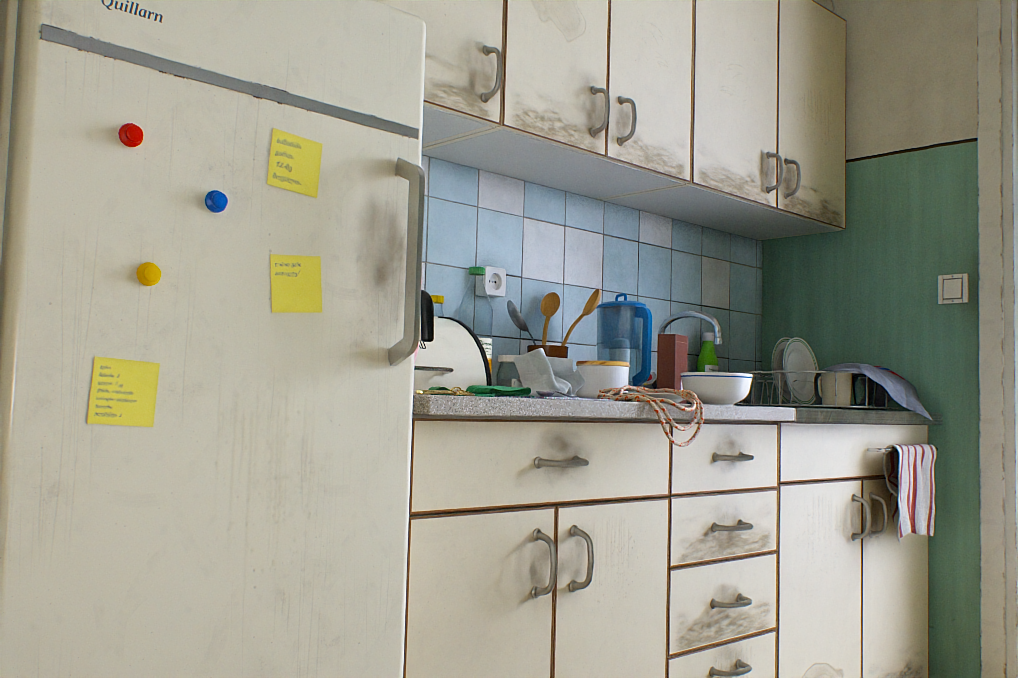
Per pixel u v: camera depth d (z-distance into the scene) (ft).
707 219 9.327
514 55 6.499
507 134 6.589
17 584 3.375
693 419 6.106
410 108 4.655
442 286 7.282
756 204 8.618
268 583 4.050
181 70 3.846
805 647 7.300
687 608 6.287
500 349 7.675
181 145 3.844
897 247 9.347
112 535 3.608
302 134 4.232
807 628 7.329
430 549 4.823
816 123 9.326
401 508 4.543
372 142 4.493
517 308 7.352
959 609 8.701
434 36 6.016
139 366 3.694
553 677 5.401
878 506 8.201
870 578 8.060
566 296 8.233
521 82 6.537
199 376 3.866
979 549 8.613
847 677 7.735
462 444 4.991
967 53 8.992
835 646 7.617
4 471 3.364
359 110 4.447
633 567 5.919
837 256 9.793
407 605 4.711
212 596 3.875
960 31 9.053
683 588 6.264
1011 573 8.412
